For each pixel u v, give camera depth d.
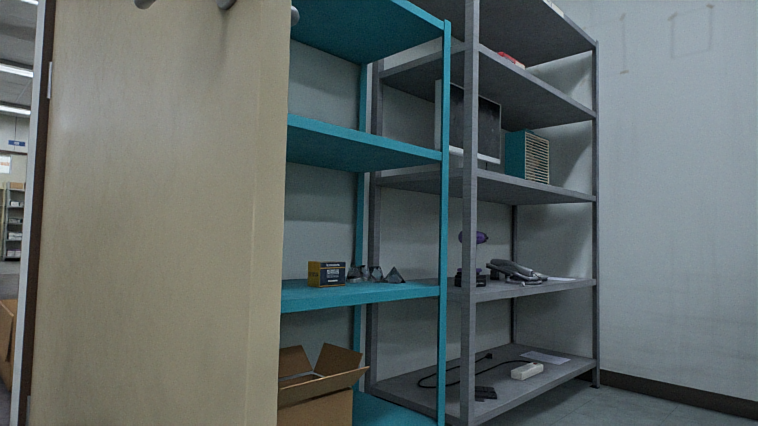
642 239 2.239
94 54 0.842
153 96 0.627
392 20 1.438
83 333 0.790
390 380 1.870
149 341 0.588
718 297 2.011
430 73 1.778
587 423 1.820
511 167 2.231
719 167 2.035
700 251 2.068
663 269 2.168
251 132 0.443
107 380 0.691
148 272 0.603
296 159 1.514
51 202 1.014
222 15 0.499
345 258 1.758
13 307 2.517
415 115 2.078
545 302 2.571
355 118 1.812
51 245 0.991
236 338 0.441
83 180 0.845
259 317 0.435
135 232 0.645
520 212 2.711
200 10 0.538
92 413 0.731
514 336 2.607
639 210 2.256
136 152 0.660
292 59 1.602
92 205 0.796
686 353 2.084
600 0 2.448
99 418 0.706
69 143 0.933
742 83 1.993
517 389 1.793
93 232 0.783
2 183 10.799
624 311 2.278
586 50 2.410
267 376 0.440
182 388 0.515
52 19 1.099
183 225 0.537
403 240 2.001
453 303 2.257
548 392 2.189
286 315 1.562
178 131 0.562
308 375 1.460
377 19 1.434
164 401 0.546
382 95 1.869
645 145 2.253
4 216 10.812
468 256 1.493
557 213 2.551
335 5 1.354
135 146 0.664
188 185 0.534
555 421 1.833
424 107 2.126
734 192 1.992
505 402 1.644
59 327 0.905
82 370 0.782
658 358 2.162
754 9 1.978
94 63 0.839
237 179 0.457
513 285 1.853
